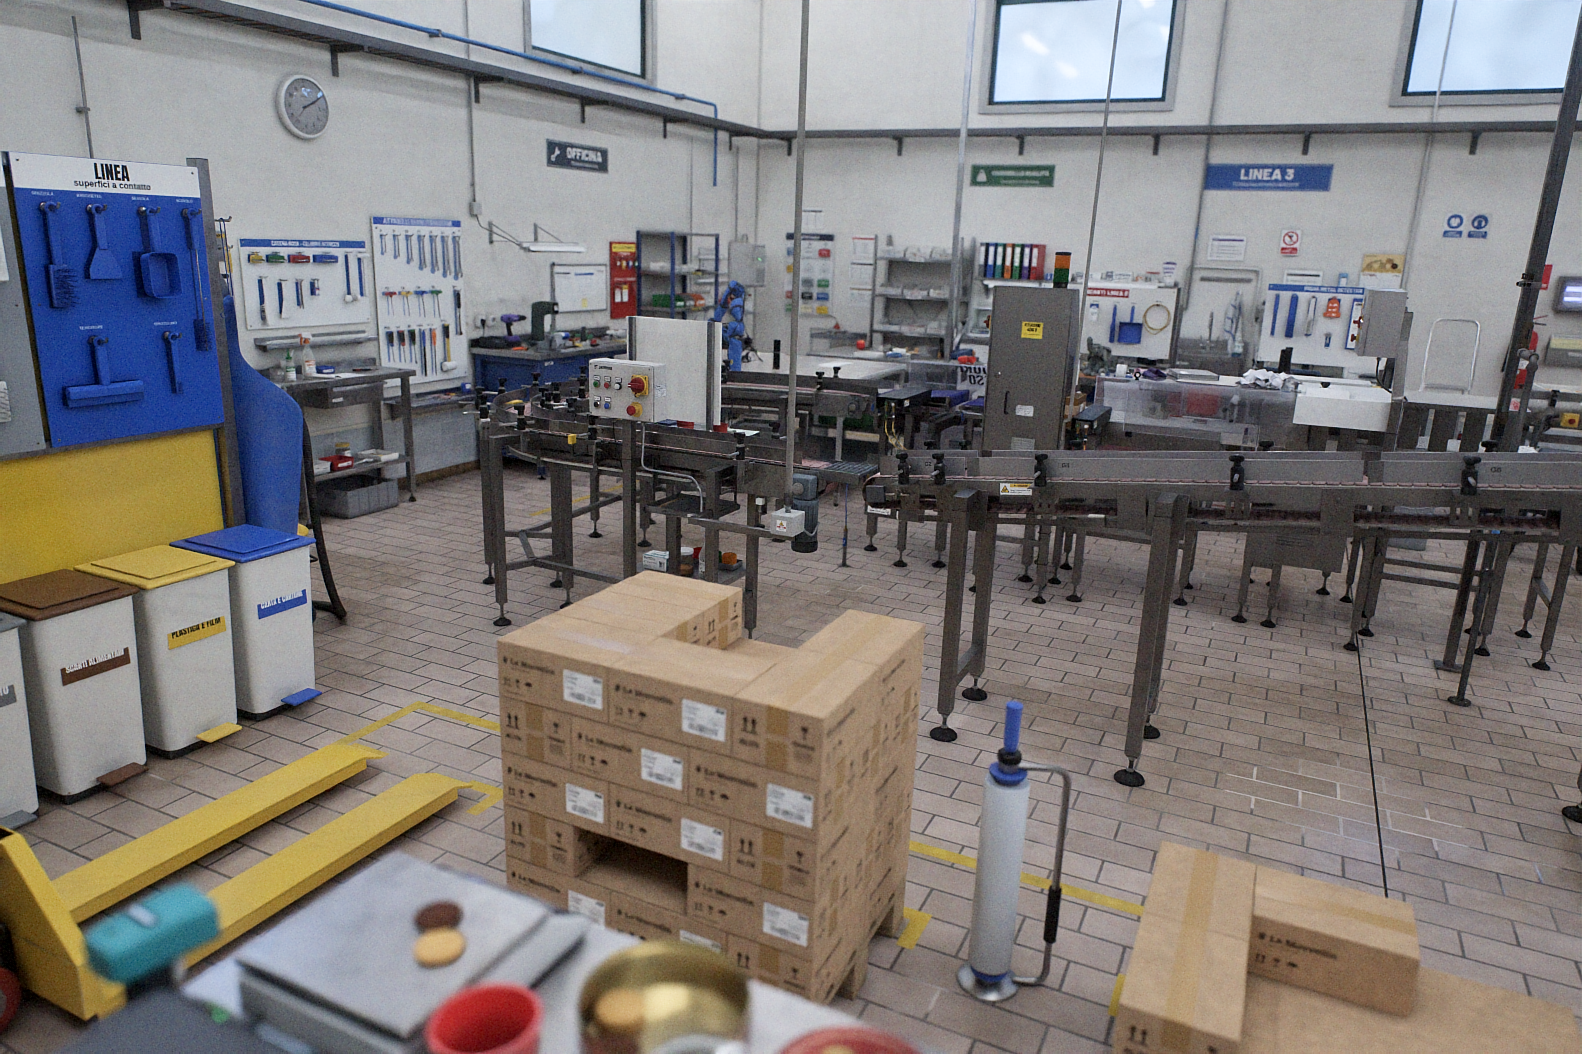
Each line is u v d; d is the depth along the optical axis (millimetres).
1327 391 4664
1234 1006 1871
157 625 3300
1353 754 3770
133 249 3454
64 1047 882
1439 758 3763
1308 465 3188
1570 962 2681
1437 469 3042
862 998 2462
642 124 9007
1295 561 4927
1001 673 4377
